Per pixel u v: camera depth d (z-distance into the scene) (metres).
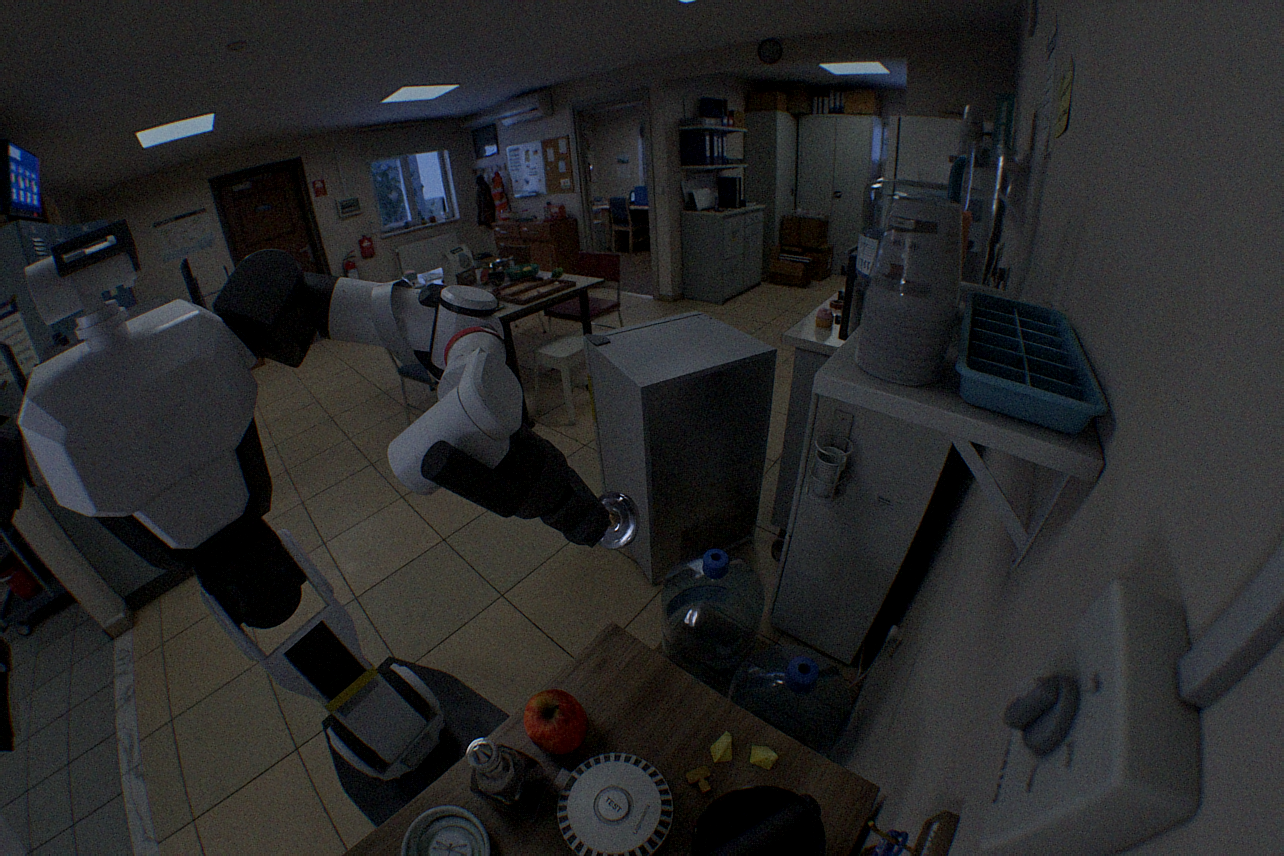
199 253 3.615
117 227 0.290
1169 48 0.129
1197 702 0.063
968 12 1.629
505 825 0.362
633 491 1.498
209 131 2.540
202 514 0.415
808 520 1.119
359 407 3.083
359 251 5.046
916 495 0.878
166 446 0.358
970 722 0.264
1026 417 0.254
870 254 0.793
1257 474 0.072
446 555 1.814
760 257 4.762
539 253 5.066
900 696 0.589
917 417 0.296
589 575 1.693
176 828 0.728
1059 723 0.099
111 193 2.697
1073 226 0.413
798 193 5.121
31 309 0.912
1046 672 0.135
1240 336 0.092
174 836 0.704
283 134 3.632
